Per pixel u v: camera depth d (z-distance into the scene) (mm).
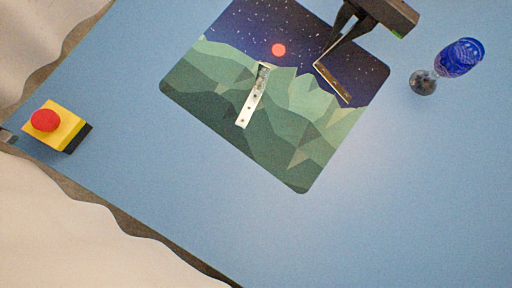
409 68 741
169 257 542
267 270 613
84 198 1318
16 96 635
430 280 638
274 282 609
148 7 715
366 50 742
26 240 307
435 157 697
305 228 637
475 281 646
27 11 576
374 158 684
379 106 713
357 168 676
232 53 709
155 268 424
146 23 706
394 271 635
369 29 481
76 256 303
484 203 683
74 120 590
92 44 684
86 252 330
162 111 665
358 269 629
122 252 395
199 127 664
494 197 688
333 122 694
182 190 632
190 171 642
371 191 667
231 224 626
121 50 687
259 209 637
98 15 1505
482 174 698
